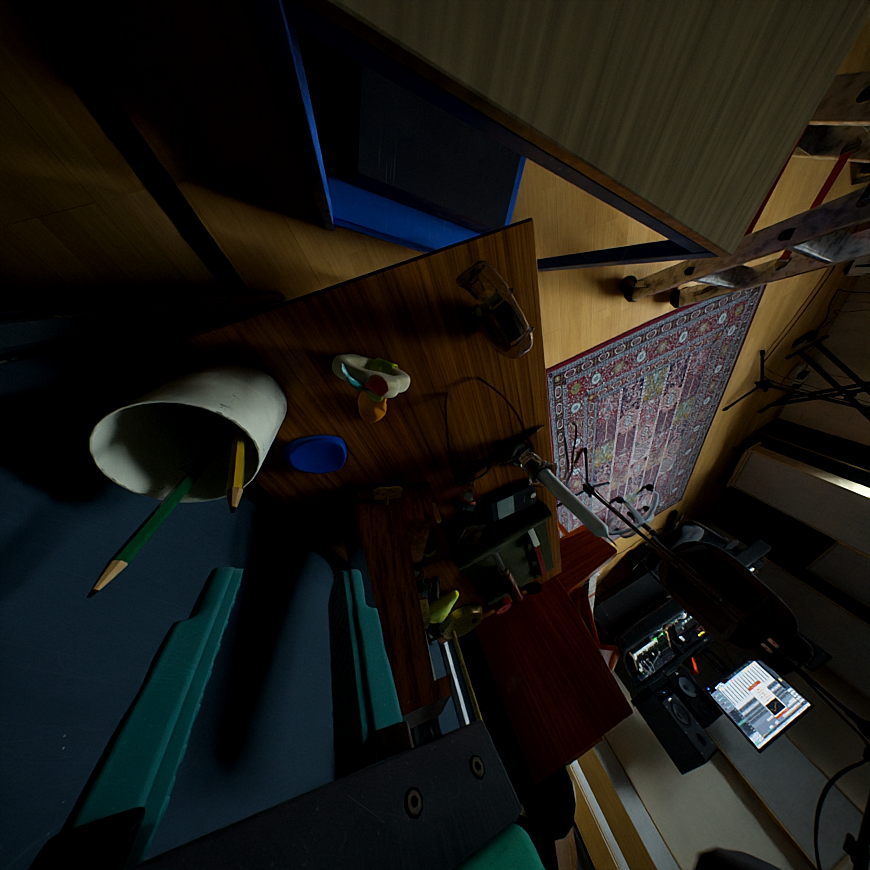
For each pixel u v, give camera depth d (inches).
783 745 94.35
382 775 2.38
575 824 75.66
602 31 7.71
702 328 65.86
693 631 102.83
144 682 2.63
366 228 28.43
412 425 12.74
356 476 12.98
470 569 21.27
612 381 63.13
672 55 8.64
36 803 4.22
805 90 10.98
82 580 5.82
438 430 13.46
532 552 23.70
